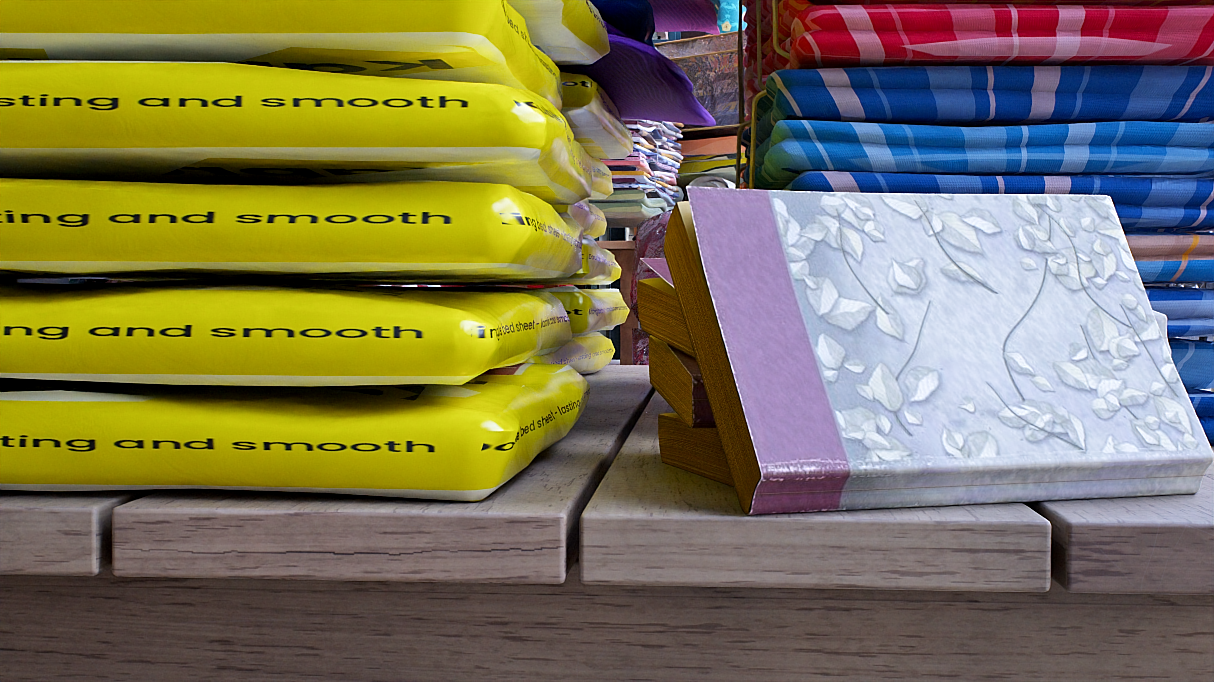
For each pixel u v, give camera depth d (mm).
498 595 557
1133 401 556
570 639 556
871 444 512
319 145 521
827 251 551
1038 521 496
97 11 521
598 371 1402
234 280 606
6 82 522
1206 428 733
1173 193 728
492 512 508
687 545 503
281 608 562
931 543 498
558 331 793
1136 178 736
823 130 735
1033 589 496
